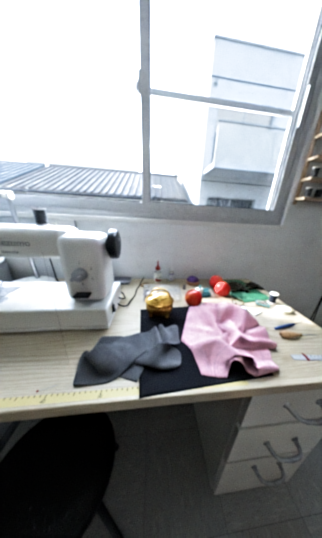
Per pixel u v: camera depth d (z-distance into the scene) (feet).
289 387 1.121
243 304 2.114
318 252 3.196
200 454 2.484
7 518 1.108
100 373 1.101
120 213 2.537
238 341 1.364
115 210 2.621
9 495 1.196
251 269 3.162
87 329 1.530
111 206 2.591
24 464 1.345
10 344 1.315
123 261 2.788
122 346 1.289
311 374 1.198
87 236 1.329
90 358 1.098
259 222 2.865
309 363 1.291
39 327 1.420
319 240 3.093
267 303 2.126
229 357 1.173
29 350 1.269
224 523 1.932
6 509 1.140
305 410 1.417
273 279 3.319
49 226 1.379
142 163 2.325
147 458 2.414
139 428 2.747
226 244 2.895
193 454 2.480
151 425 2.795
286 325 1.701
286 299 3.572
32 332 1.456
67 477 1.291
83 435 1.539
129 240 2.662
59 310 1.379
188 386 1.063
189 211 2.665
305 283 3.461
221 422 1.763
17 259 2.566
